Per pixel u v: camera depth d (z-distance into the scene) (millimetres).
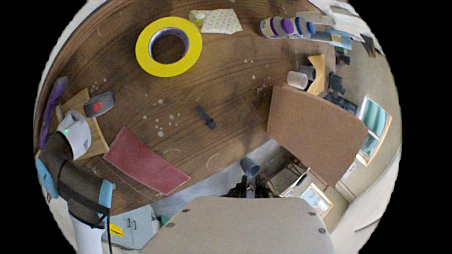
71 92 107
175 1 131
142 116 249
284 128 350
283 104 331
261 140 476
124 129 237
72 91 109
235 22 209
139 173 315
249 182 2613
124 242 553
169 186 394
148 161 310
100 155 228
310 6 158
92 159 216
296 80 333
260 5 188
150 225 1201
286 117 331
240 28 223
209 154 395
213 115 329
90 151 192
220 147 399
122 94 201
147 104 241
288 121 327
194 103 290
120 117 222
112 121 215
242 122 384
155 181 356
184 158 362
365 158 844
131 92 210
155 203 1731
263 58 296
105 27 87
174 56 213
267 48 281
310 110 244
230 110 343
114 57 149
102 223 81
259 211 59
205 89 283
